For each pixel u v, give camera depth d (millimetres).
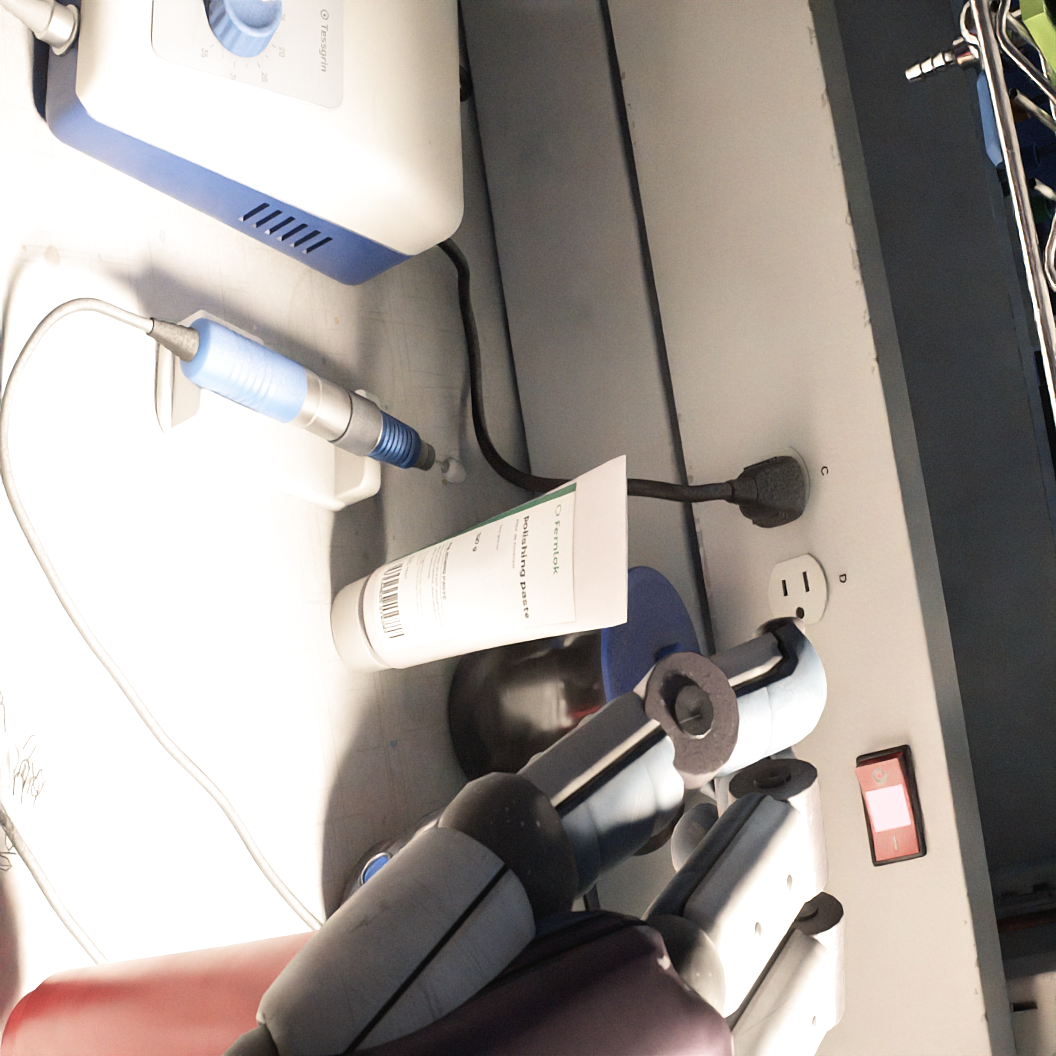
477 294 889
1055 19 487
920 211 1216
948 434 1208
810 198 780
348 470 742
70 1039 472
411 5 723
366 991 165
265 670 695
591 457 870
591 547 672
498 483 875
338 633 734
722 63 806
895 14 1223
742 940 191
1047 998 755
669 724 199
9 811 564
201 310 665
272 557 712
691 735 199
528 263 891
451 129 739
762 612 800
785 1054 201
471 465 856
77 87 611
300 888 689
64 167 641
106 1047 460
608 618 660
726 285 808
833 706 779
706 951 184
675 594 791
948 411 1208
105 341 646
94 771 602
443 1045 163
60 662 597
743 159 801
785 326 790
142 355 663
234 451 686
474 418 845
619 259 857
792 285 787
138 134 628
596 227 865
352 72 683
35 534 592
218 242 716
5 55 621
